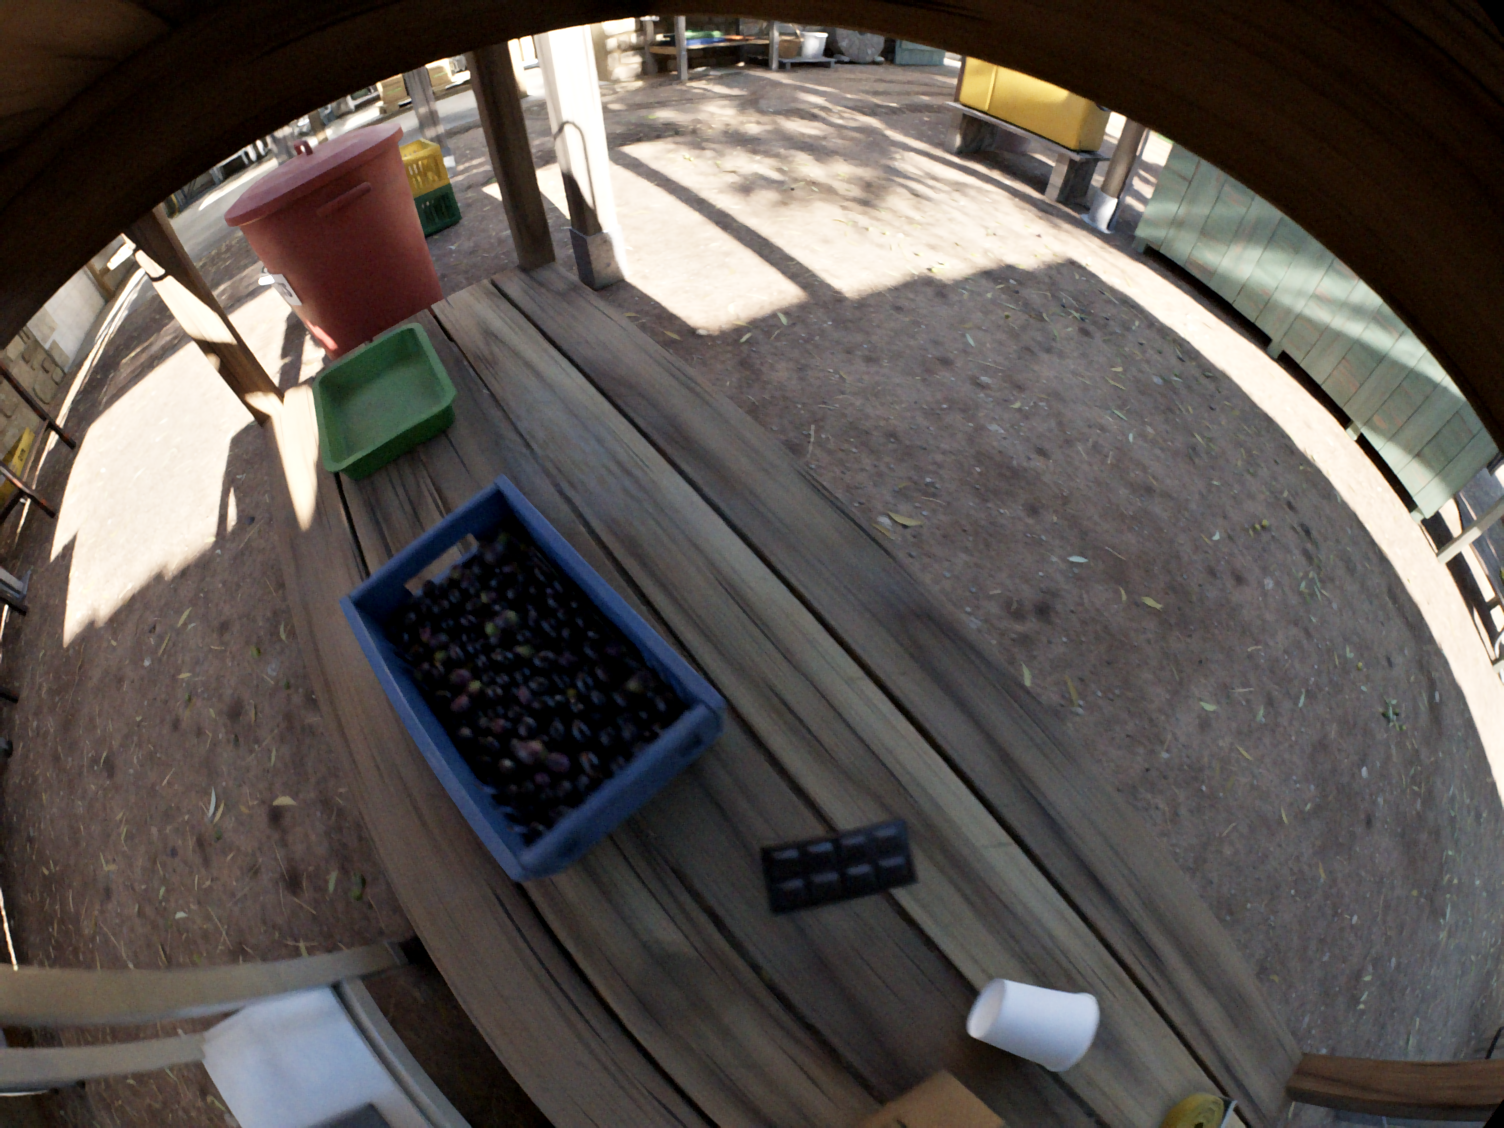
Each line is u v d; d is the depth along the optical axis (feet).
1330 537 2.699
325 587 1.859
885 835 1.369
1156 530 2.783
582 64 2.457
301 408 2.445
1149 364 3.663
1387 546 2.613
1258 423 3.357
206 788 2.124
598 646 1.430
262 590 2.777
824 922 1.275
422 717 1.265
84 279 6.522
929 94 9.314
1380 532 2.701
